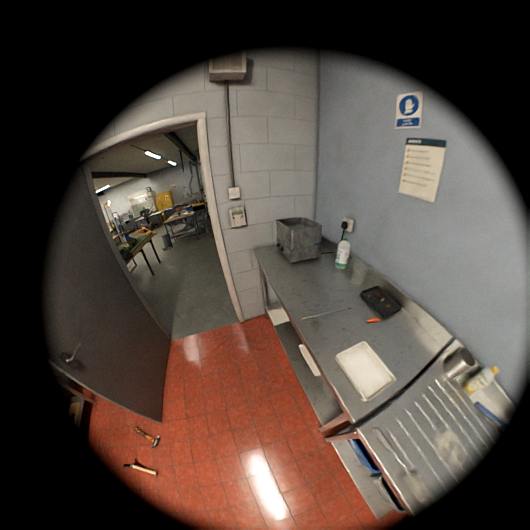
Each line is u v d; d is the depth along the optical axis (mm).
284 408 1208
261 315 2043
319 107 817
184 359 1515
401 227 729
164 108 480
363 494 538
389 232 814
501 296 336
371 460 708
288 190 1249
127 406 688
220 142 813
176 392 1225
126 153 2262
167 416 1031
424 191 530
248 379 1406
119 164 2725
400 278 835
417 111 340
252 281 1686
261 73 530
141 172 5061
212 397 1242
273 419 1133
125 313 974
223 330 1849
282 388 1349
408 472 259
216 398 1239
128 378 812
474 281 442
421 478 231
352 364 608
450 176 392
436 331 652
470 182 328
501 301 338
